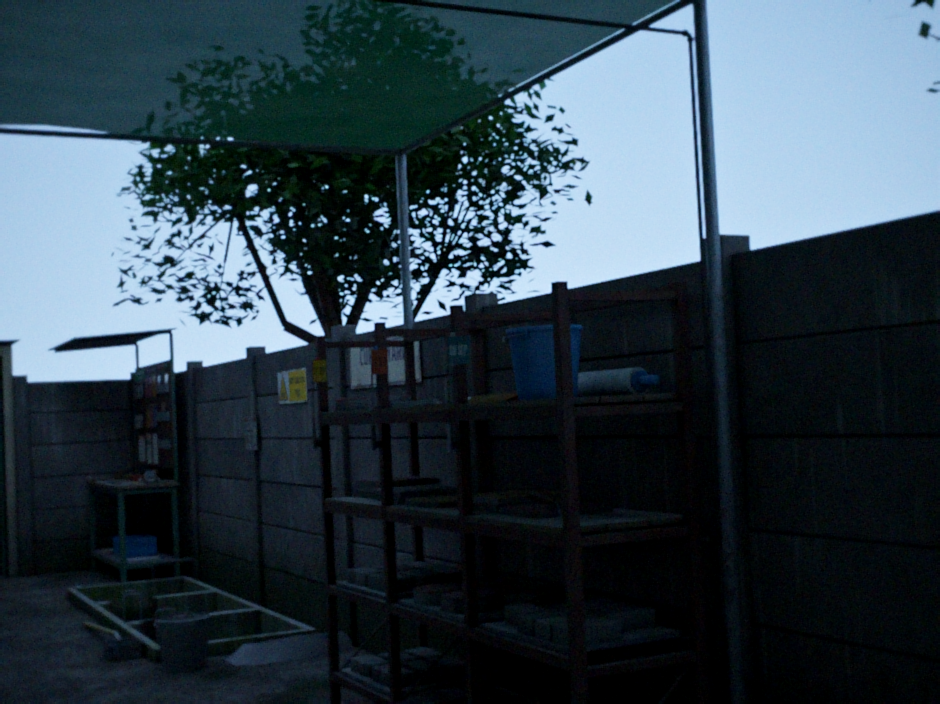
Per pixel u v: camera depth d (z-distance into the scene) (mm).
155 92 4642
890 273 3469
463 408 4456
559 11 4012
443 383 6104
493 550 5658
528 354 4165
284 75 4521
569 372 3848
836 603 3683
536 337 4148
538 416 3970
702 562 4265
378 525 6913
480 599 4658
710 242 3952
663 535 3971
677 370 4057
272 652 6971
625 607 4258
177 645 6738
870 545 3555
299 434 8082
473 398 5119
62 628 8431
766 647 3975
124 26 3778
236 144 5815
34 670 6991
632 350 4618
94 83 4397
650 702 4575
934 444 3340
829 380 3688
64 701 6154
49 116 5019
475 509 4704
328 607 5783
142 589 10139
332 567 5796
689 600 4026
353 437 7226
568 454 3829
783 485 3886
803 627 3814
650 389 4515
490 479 5673
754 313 3994
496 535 4249
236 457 9435
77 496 11857
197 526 10498
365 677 5523
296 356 8096
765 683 3983
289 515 8325
